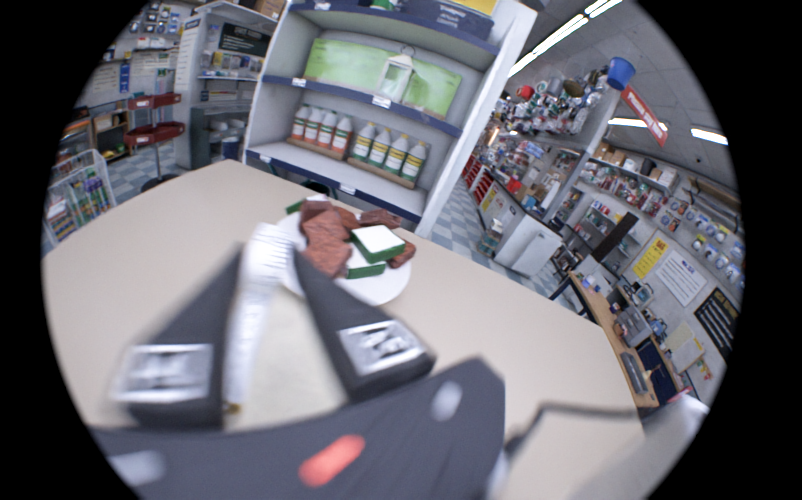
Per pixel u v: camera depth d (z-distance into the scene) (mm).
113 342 125
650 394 566
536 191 6109
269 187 591
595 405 340
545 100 2581
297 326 309
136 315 176
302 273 99
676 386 646
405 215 798
